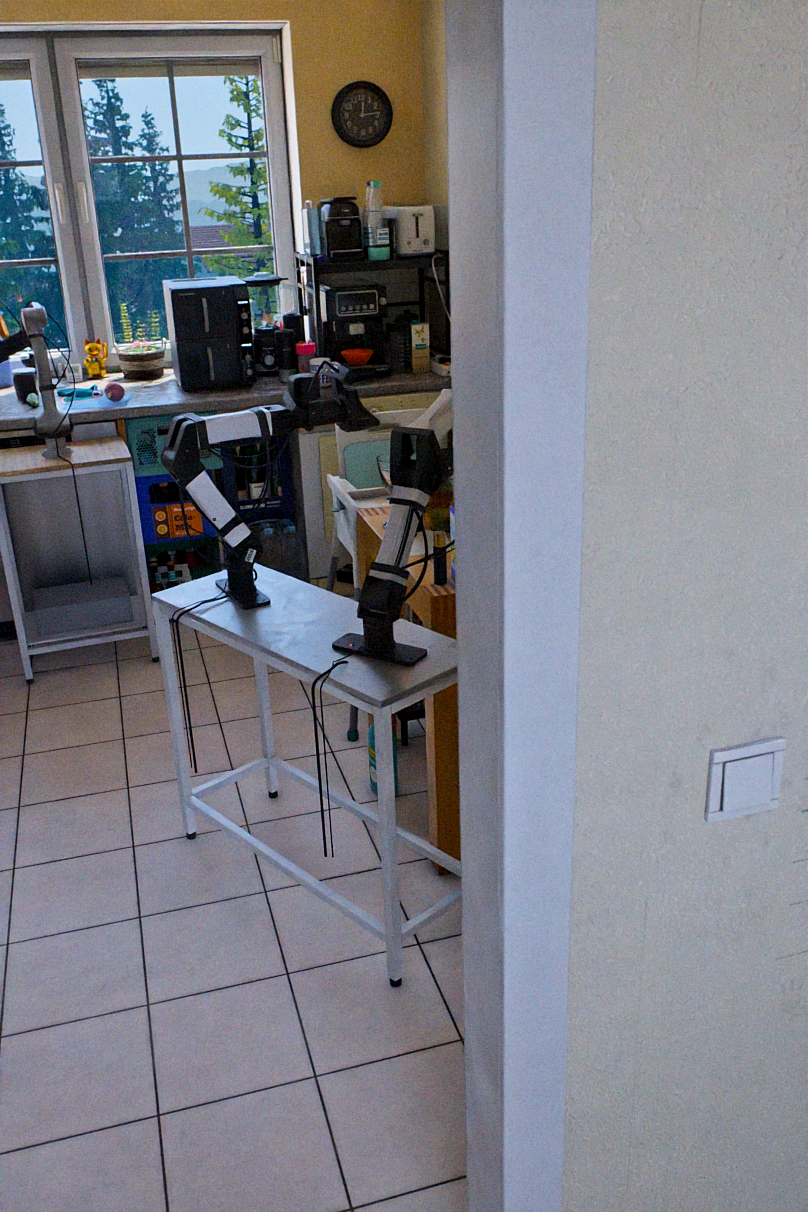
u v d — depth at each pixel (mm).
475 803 1074
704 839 1083
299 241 4426
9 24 3795
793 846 1124
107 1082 2060
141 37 4074
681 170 819
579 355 842
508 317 814
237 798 2986
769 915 1152
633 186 813
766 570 981
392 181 4357
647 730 1010
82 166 4179
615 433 885
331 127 4214
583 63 760
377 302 4072
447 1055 2097
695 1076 1215
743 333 885
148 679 3708
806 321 898
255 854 2741
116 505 3944
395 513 2169
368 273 4464
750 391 907
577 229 804
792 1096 1281
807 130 836
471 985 1191
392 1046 2123
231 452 4168
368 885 2605
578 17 748
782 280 878
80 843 2808
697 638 987
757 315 883
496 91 766
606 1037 1149
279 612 2418
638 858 1066
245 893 2591
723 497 939
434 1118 1958
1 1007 2259
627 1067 1176
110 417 3804
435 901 2539
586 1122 1191
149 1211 1797
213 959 2377
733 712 1032
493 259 818
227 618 2396
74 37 4011
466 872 1145
